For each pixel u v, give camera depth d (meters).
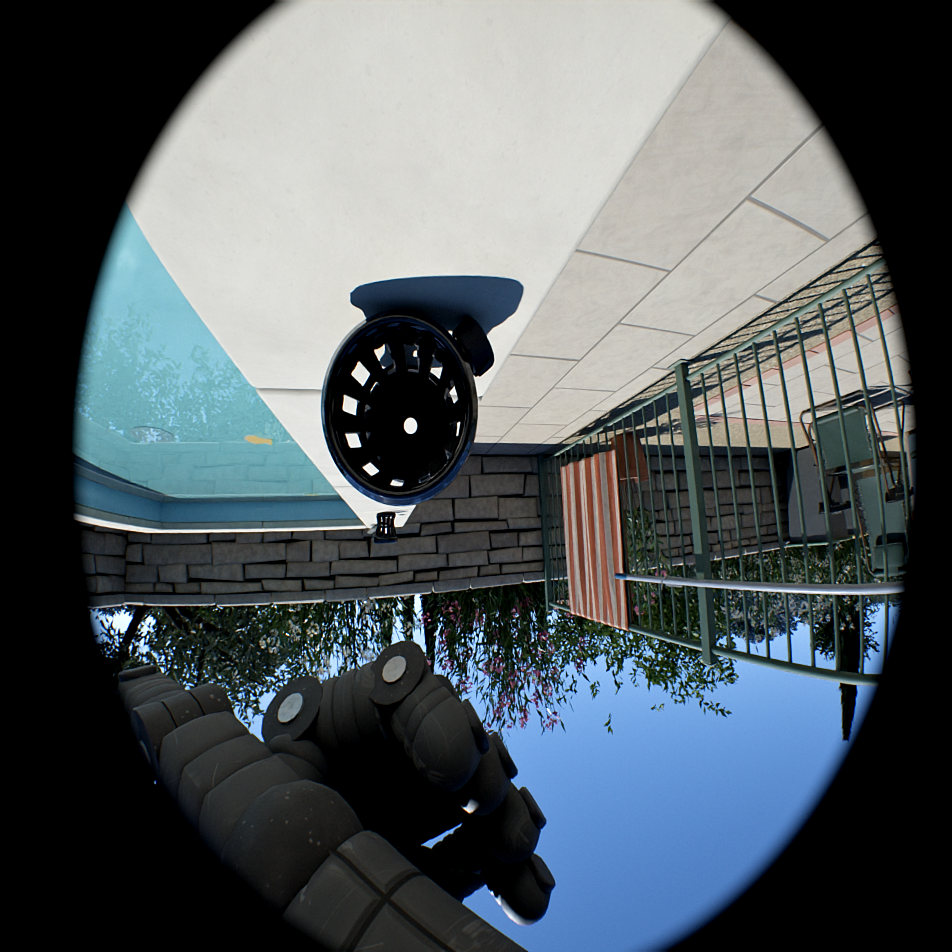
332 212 0.174
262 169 0.146
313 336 0.278
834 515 3.801
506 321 0.279
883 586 0.887
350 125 0.136
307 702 0.079
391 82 0.123
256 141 0.134
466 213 0.184
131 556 2.479
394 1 0.099
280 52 0.105
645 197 0.880
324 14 0.098
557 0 0.101
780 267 1.120
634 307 1.345
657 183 0.840
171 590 2.555
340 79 0.119
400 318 0.241
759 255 1.071
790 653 1.243
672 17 0.103
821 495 3.833
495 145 0.150
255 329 0.259
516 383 1.930
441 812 0.090
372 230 0.188
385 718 0.078
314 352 0.300
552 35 0.112
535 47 0.115
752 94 0.616
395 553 3.078
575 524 2.786
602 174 0.165
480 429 2.664
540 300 0.258
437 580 3.147
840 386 2.187
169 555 2.576
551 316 1.371
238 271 0.202
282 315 0.248
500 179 0.166
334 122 0.133
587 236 1.004
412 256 0.209
